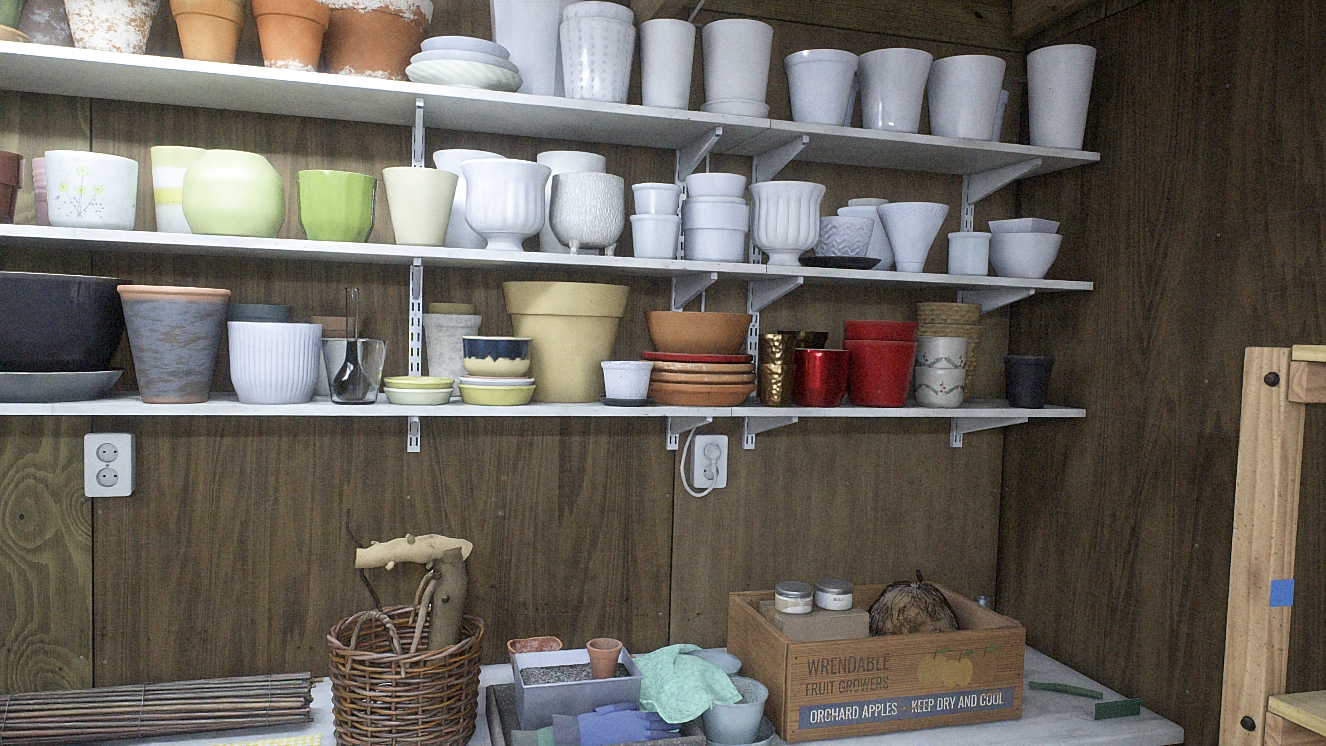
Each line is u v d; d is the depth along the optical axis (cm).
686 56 171.1
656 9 175.1
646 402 173.3
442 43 158.9
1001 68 189.2
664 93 170.3
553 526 199.9
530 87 174.8
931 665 170.8
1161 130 183.9
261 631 184.4
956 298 224.6
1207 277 172.7
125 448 171.7
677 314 176.4
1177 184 179.8
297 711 161.6
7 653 172.0
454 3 187.2
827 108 179.4
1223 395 168.9
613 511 203.5
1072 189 208.4
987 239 192.6
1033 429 220.2
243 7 152.6
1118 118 195.1
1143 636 186.4
